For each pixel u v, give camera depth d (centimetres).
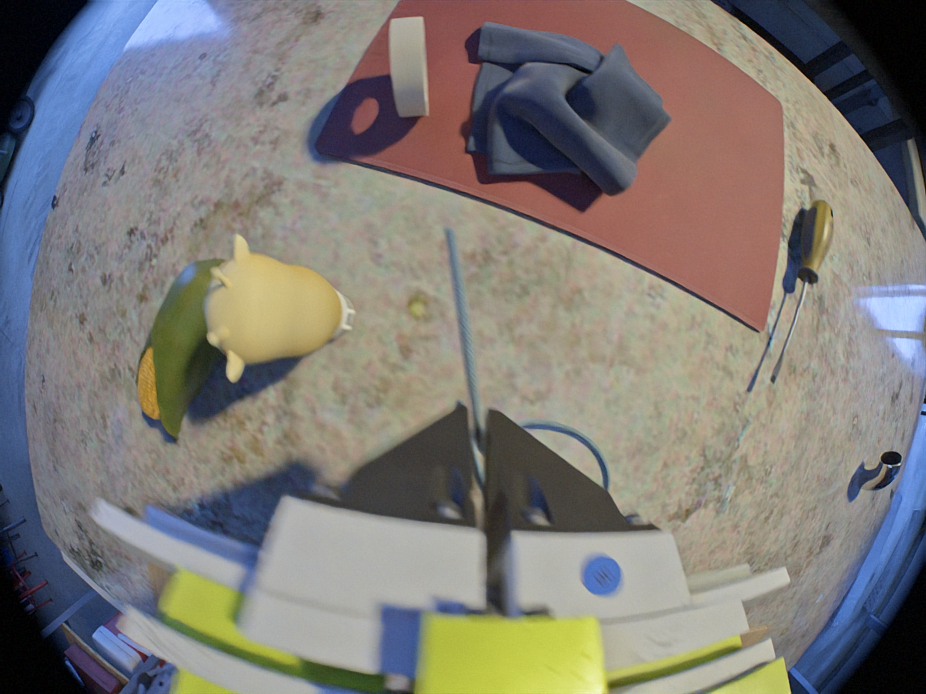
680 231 23.8
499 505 8.7
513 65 22.0
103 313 22.8
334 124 22.3
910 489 122.4
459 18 21.8
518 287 24.1
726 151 23.4
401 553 6.0
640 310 24.5
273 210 23.0
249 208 22.9
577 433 24.6
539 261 24.0
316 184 23.0
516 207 23.3
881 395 26.8
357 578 5.4
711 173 23.5
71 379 23.1
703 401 25.3
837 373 26.0
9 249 85.5
